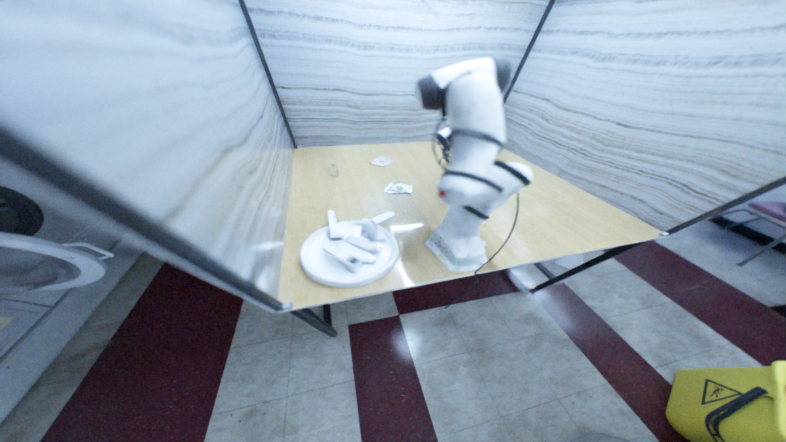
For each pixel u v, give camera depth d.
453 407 0.965
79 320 1.166
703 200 0.738
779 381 0.780
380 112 1.321
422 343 1.170
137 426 0.879
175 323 1.202
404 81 1.203
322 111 1.240
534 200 0.998
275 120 1.004
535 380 1.057
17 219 1.130
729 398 0.851
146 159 0.257
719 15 0.639
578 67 1.003
